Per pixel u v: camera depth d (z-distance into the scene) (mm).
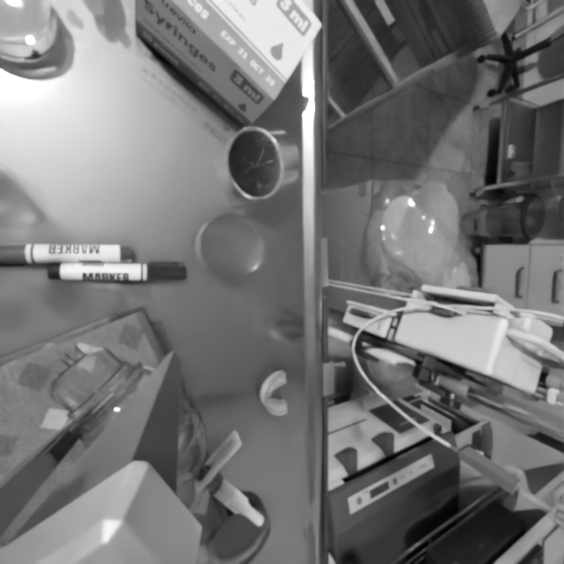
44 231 289
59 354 285
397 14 677
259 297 403
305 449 463
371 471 962
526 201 2015
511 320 416
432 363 439
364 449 1047
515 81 2185
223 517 368
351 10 705
